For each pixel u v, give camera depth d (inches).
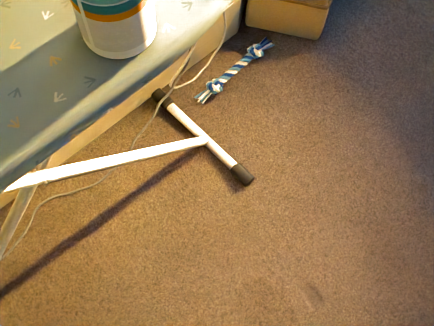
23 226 57.82
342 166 60.37
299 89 63.66
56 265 56.41
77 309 54.89
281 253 56.97
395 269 56.45
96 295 55.38
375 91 63.63
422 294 55.59
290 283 55.90
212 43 63.91
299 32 64.85
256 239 57.47
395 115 62.57
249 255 56.88
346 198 59.09
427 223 58.17
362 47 65.68
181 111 61.47
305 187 59.50
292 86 63.80
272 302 55.23
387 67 64.75
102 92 25.33
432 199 59.10
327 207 58.72
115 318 54.61
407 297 55.47
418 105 63.02
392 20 67.04
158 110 62.63
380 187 59.54
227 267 56.43
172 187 59.42
